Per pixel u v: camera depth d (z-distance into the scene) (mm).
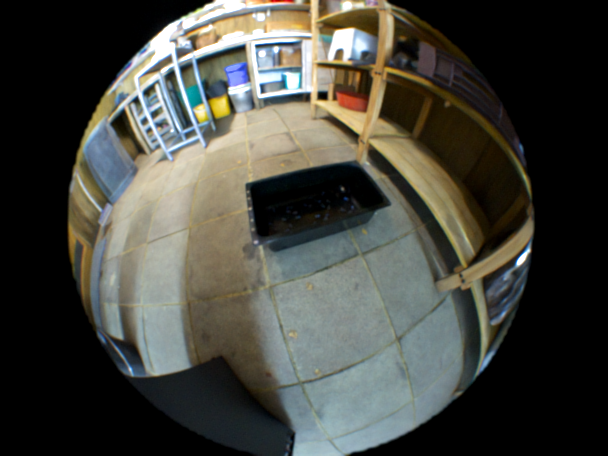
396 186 726
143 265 484
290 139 986
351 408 217
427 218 609
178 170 885
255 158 866
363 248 541
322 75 1261
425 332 338
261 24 721
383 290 451
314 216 621
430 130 643
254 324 405
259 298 453
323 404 241
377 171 789
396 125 817
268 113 1370
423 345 310
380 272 488
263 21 680
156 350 276
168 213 658
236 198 690
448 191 459
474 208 410
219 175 797
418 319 372
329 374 310
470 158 433
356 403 228
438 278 443
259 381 293
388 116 948
